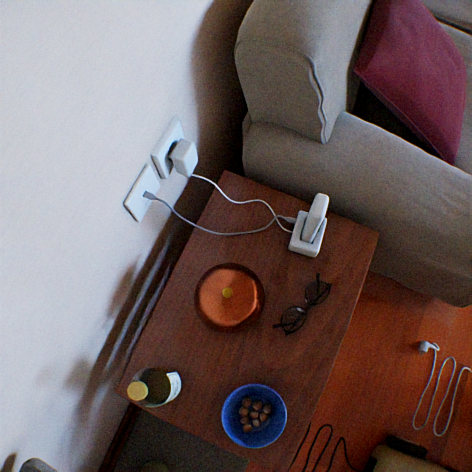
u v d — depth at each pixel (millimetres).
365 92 1032
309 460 1061
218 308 628
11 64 272
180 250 994
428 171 740
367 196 743
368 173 734
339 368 1158
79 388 674
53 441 628
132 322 842
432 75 770
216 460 1046
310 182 776
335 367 1160
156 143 614
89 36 349
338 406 1116
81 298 566
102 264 596
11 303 397
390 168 732
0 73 265
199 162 862
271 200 796
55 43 309
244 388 637
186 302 730
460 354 1146
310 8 536
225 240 770
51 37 301
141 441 1070
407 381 1130
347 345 1182
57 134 373
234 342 701
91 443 855
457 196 726
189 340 705
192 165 679
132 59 443
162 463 1036
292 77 599
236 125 1030
